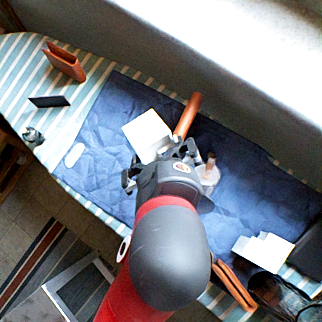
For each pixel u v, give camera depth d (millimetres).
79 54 769
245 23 474
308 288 623
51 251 1749
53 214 1746
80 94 769
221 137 669
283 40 458
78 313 1704
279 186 635
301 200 623
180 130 596
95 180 756
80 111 769
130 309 348
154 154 559
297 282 629
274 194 638
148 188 395
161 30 517
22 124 819
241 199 658
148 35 641
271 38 463
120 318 367
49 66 794
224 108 699
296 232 626
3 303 1849
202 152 681
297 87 453
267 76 466
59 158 788
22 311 850
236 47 479
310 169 663
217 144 672
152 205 362
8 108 831
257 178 648
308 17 446
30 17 1112
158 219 328
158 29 520
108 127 745
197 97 588
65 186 785
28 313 845
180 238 302
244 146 655
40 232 1769
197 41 496
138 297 330
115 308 370
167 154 485
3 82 835
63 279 983
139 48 728
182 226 314
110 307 382
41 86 801
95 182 756
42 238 1765
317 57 444
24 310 848
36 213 1778
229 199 665
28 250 1792
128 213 733
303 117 455
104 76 750
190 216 331
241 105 632
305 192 619
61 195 1729
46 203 1758
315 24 444
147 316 341
